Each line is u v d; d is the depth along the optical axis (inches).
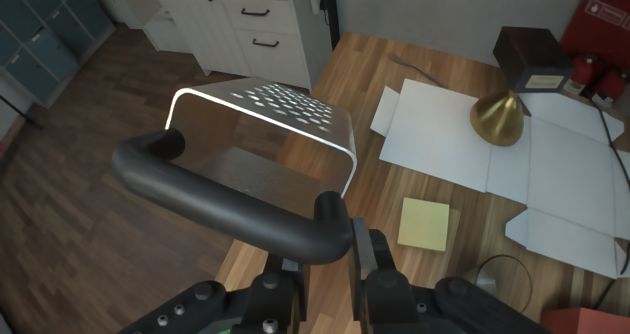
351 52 24.78
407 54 23.60
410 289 2.76
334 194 4.74
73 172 75.61
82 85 96.97
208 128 7.52
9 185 81.44
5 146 81.99
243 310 2.91
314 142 21.14
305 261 3.27
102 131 80.73
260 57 64.17
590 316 9.37
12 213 74.49
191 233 59.39
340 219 3.78
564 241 14.04
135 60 94.98
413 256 16.28
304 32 54.36
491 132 17.82
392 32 68.88
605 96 40.10
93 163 75.23
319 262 3.31
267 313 2.61
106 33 108.94
